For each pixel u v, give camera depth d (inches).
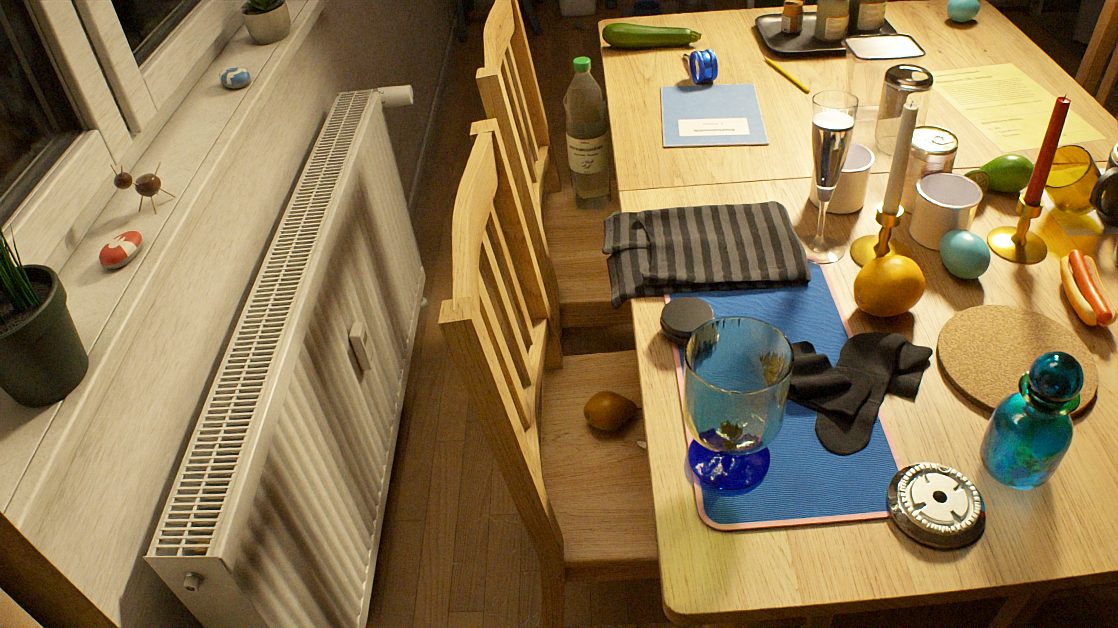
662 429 34.56
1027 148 48.17
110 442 35.14
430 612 60.11
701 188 47.90
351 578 52.32
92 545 32.95
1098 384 33.63
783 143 50.90
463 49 138.10
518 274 47.88
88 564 32.50
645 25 67.07
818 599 27.93
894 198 38.89
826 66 58.59
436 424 74.37
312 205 55.21
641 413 49.84
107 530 34.19
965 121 51.18
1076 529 28.55
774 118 53.38
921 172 42.16
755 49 61.72
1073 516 28.98
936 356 36.01
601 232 64.22
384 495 61.63
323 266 51.72
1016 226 42.49
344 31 76.09
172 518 36.80
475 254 37.02
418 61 110.25
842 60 59.15
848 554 29.13
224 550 35.13
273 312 46.84
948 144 41.68
